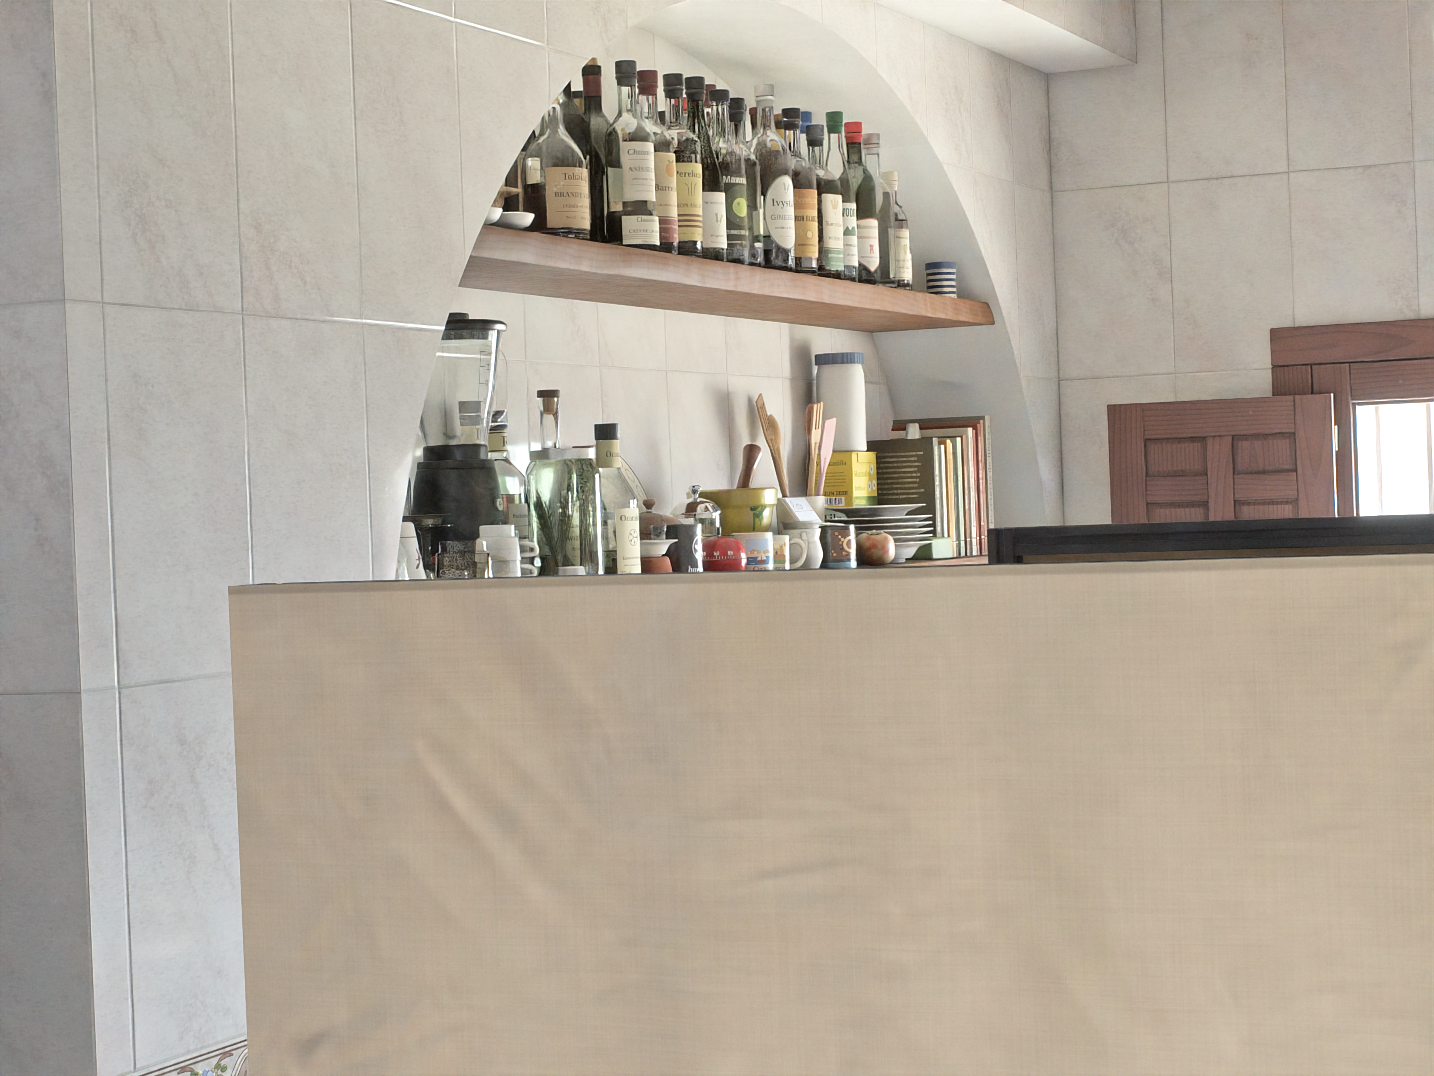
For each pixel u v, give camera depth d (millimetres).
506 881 1579
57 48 2780
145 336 2900
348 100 3281
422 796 1596
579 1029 1566
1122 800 1424
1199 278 5695
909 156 5191
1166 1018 1417
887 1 4896
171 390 2940
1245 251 5654
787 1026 1508
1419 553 1372
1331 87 5571
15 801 2822
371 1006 1615
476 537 3824
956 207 5305
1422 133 5499
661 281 4132
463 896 1588
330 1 3251
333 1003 1628
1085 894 1434
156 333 2918
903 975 1476
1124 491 5670
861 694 1483
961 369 5626
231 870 3014
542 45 3738
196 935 2951
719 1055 1522
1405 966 1368
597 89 4195
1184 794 1411
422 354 3421
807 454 5080
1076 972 1438
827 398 5264
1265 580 1393
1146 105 5732
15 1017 2829
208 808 2978
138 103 2901
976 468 5503
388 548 3334
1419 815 1363
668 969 1536
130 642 2861
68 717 2791
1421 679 1361
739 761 1513
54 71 2777
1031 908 1450
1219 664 1403
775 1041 1511
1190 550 2828
